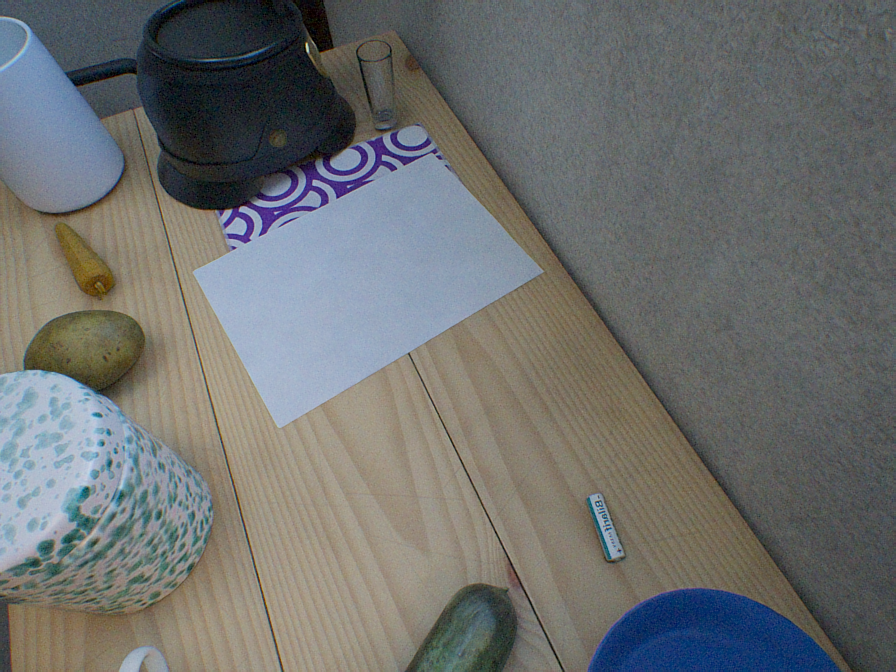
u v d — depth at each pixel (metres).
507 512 0.463
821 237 0.294
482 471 0.481
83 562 0.335
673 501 0.463
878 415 0.304
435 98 0.729
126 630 0.429
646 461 0.480
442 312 0.562
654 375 0.512
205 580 0.445
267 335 0.556
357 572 0.444
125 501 0.348
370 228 0.617
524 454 0.487
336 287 0.580
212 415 0.516
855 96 0.250
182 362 0.545
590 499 0.453
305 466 0.489
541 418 0.503
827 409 0.336
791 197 0.302
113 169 0.651
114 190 0.666
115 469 0.338
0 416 0.339
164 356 0.549
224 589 0.441
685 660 0.393
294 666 0.413
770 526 0.435
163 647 0.423
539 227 0.621
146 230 0.633
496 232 0.610
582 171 0.491
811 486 0.375
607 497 0.466
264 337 0.555
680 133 0.361
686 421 0.491
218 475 0.488
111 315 0.506
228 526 0.466
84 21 1.141
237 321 0.565
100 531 0.334
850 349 0.304
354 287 0.580
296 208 0.637
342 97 0.725
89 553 0.334
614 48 0.389
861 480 0.333
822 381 0.331
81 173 0.617
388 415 0.510
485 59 0.583
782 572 0.444
